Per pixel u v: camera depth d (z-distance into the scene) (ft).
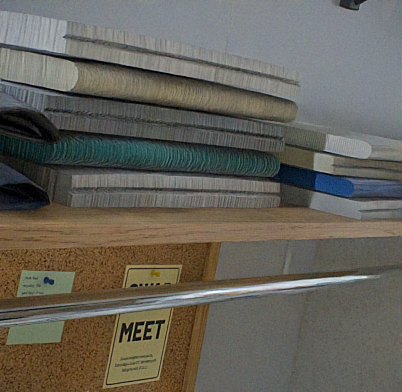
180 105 3.206
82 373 4.216
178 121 3.176
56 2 3.713
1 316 2.679
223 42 4.569
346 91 5.548
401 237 5.329
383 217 3.977
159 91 3.091
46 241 2.436
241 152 3.498
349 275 4.243
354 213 3.791
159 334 4.580
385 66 5.846
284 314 5.527
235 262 5.031
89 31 2.806
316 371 5.628
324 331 5.601
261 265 5.231
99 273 4.167
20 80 2.927
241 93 3.415
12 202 2.601
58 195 2.803
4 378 3.857
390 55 5.866
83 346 4.184
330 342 5.577
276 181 4.002
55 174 2.812
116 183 2.941
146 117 3.063
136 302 3.125
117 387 4.424
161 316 4.563
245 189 3.496
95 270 4.143
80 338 4.159
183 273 4.634
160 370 4.646
